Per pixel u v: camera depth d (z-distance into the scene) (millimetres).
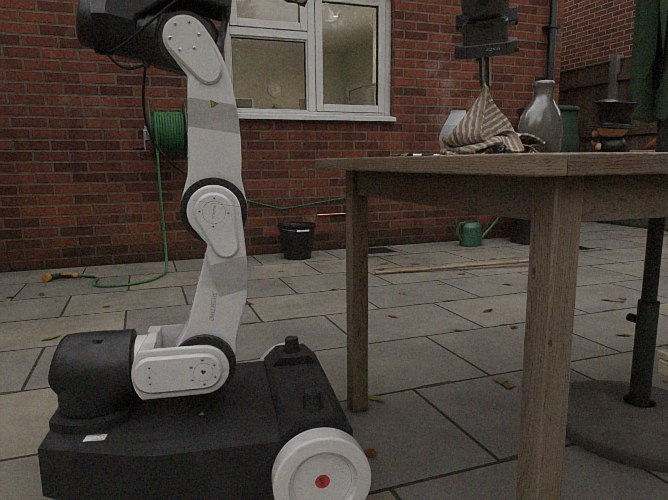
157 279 3364
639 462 1258
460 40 4549
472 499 1150
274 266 3742
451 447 1359
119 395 1146
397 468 1269
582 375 1803
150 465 1028
